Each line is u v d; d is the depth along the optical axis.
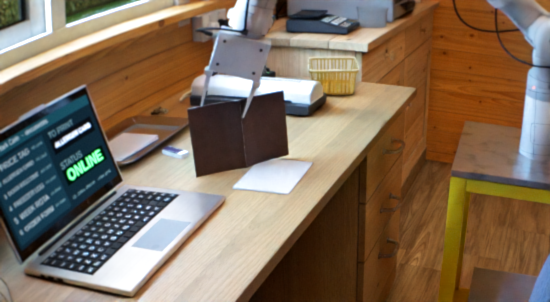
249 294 0.887
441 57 2.917
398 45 2.226
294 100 1.508
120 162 1.229
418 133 2.941
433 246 2.451
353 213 1.581
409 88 1.763
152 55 1.569
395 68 2.245
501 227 2.598
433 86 3.010
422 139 3.027
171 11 1.491
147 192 1.108
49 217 0.949
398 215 1.979
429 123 3.120
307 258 1.700
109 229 0.986
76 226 1.001
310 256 1.693
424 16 2.589
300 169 1.224
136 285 0.851
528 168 1.302
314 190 1.148
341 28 1.857
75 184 1.015
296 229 1.026
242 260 0.935
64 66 1.216
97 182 1.071
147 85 1.582
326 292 1.740
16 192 0.880
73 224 0.997
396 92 1.722
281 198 1.118
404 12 2.222
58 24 1.169
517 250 2.436
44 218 0.938
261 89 1.521
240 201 1.107
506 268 2.319
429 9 2.548
